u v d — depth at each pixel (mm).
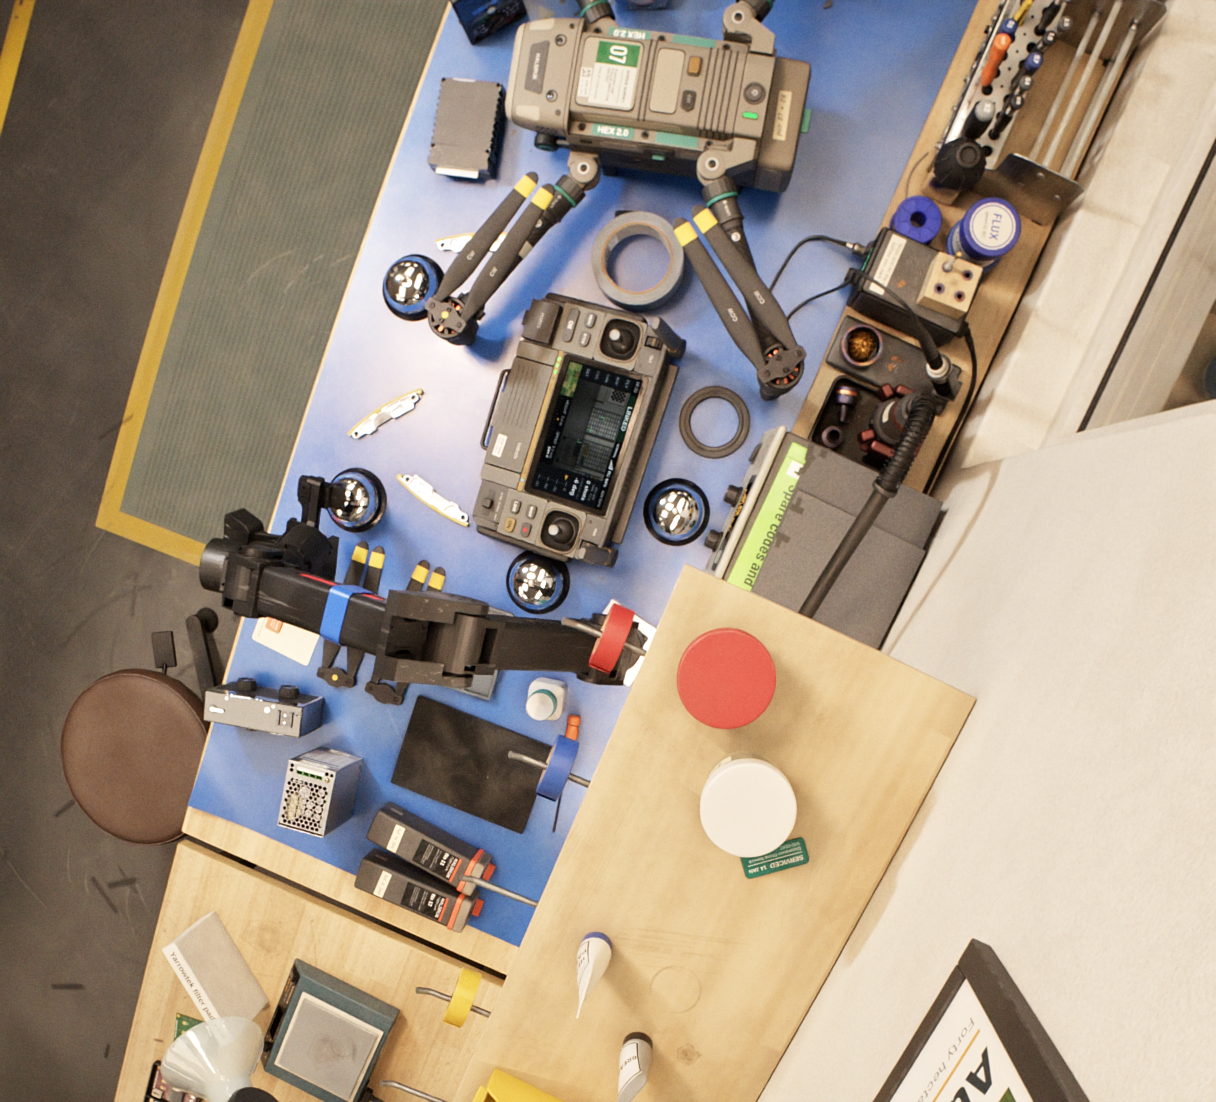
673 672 812
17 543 2235
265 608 1089
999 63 968
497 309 1243
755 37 944
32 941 2605
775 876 857
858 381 1185
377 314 1267
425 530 1358
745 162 994
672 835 859
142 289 1994
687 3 1074
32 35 1829
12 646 2326
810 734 811
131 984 2597
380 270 1246
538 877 1506
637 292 1170
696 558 1315
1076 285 1045
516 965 924
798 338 1197
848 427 1221
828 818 832
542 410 1235
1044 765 608
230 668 1470
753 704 740
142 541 2189
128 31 1804
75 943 2584
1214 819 408
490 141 1137
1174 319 1015
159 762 1861
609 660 850
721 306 1021
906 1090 591
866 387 1186
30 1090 2782
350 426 1324
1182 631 492
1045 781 598
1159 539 555
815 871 849
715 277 1010
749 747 823
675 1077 937
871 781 816
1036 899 550
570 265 1209
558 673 1398
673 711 823
